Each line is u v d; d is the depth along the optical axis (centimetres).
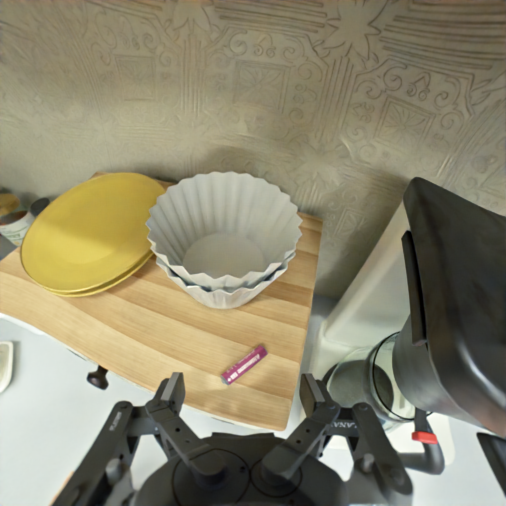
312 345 41.8
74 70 24.2
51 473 24.6
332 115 23.9
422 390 14.3
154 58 21.7
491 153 20.4
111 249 23.5
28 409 28.0
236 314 23.0
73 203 26.8
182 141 30.5
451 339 10.0
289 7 16.4
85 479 7.1
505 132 18.9
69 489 6.8
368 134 24.3
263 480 7.6
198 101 25.7
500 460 10.4
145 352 19.5
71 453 25.8
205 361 19.9
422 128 21.3
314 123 25.2
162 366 19.0
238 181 23.3
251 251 25.4
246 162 31.2
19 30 22.8
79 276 20.5
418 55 16.6
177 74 23.1
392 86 19.2
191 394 18.0
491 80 16.7
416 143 22.9
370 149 25.6
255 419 17.4
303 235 30.2
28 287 20.8
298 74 21.1
